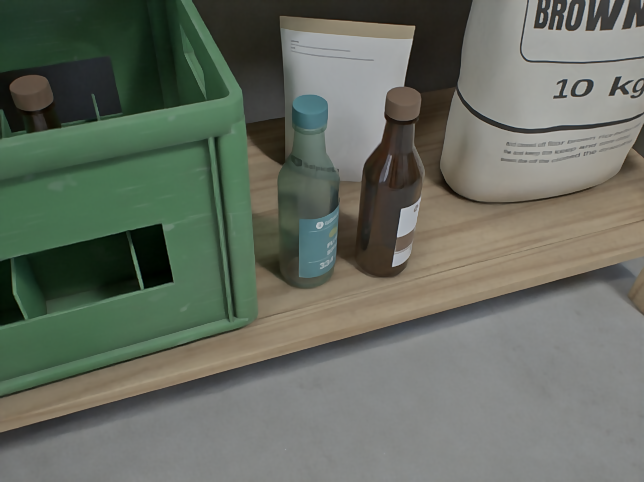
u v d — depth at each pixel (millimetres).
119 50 700
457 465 722
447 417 764
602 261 740
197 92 607
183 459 717
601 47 640
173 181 492
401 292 691
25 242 479
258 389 784
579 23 620
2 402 583
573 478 715
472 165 755
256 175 824
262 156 852
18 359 560
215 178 497
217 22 850
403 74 736
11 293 629
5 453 716
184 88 685
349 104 736
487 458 729
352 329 660
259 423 751
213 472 708
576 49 638
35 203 460
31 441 727
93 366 593
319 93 734
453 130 767
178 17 604
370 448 733
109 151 445
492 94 691
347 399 778
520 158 725
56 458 714
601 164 771
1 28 639
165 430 742
